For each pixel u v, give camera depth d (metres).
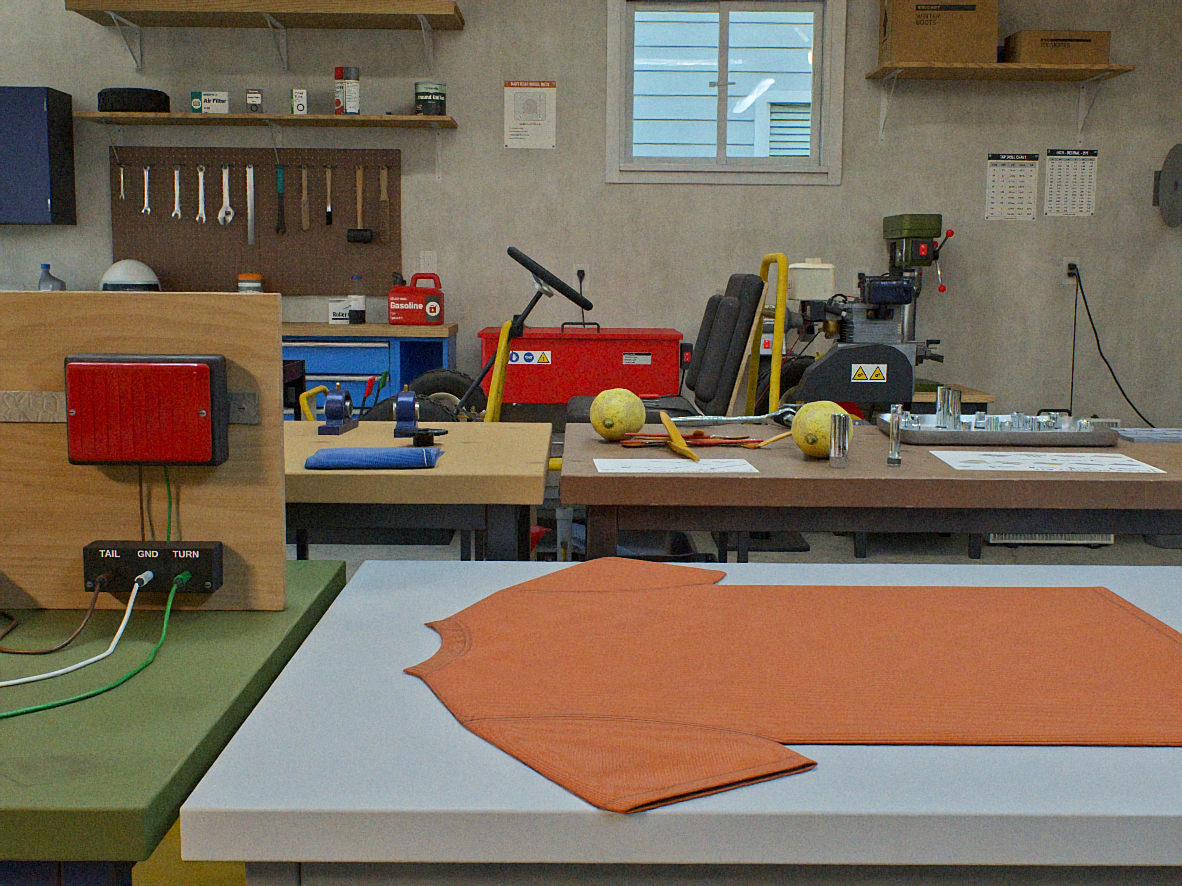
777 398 3.514
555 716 1.034
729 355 3.549
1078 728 1.018
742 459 1.741
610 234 5.913
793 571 1.563
